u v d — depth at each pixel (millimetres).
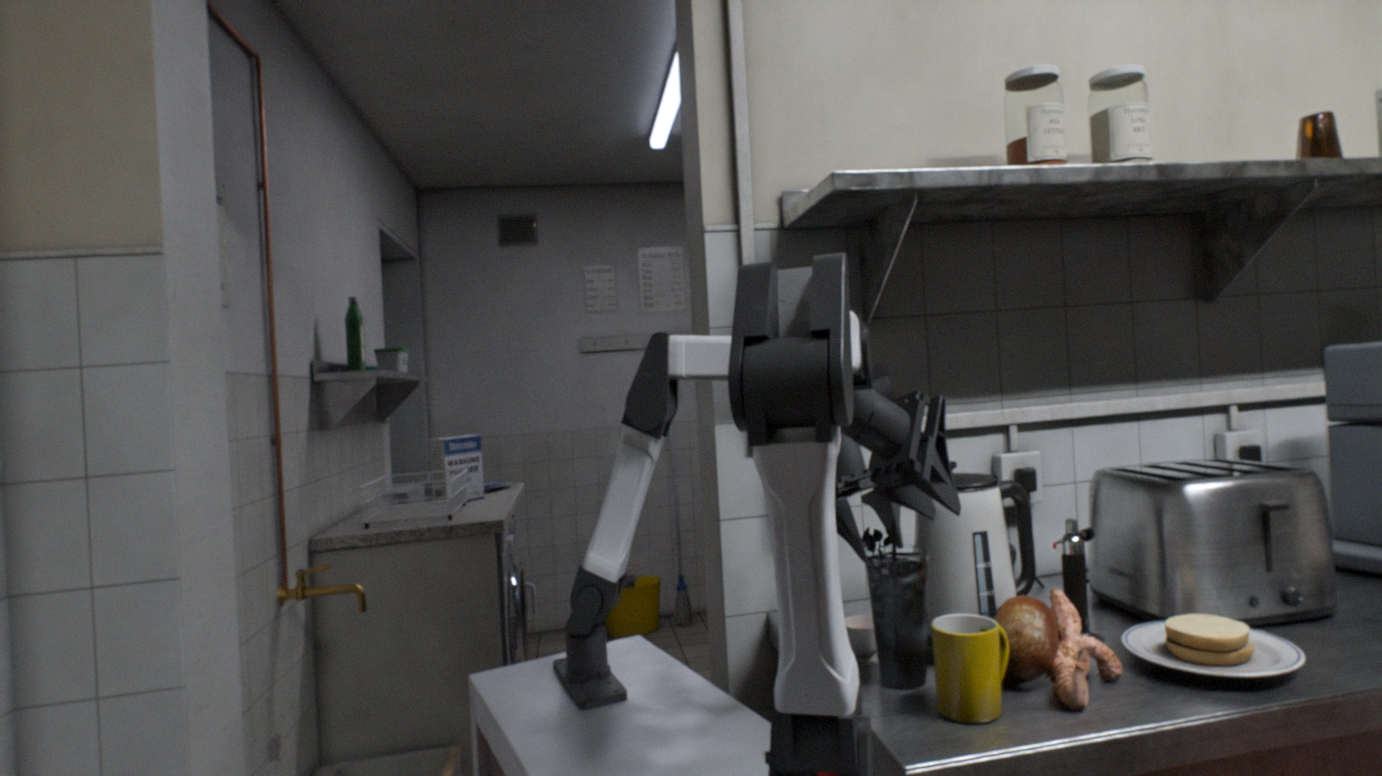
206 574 1345
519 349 4862
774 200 1442
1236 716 903
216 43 2071
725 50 1429
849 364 617
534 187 4892
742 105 1410
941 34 1506
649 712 1058
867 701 1003
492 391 4829
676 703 1081
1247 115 1625
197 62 1413
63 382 1226
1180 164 1266
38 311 1221
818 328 596
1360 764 975
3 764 1180
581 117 3742
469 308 4812
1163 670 1031
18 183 1224
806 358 587
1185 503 1160
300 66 2739
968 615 984
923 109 1497
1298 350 1633
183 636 1258
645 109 3699
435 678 2639
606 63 3147
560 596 4883
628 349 4982
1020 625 999
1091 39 1563
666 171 4792
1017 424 1516
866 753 628
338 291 3049
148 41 1260
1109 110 1363
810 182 1455
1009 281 1517
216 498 1397
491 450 4822
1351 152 1670
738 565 1414
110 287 1240
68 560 1224
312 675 2534
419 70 3081
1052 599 1046
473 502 3174
